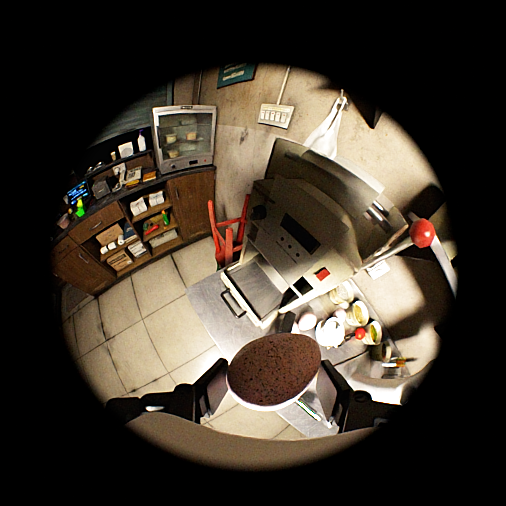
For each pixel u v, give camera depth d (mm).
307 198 157
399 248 121
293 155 187
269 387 54
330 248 166
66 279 435
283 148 182
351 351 405
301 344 75
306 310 475
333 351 399
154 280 1200
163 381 730
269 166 206
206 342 1030
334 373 54
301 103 245
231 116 500
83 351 495
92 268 668
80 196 382
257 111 386
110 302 915
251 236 359
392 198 240
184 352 932
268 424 675
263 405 51
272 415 737
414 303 267
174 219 1254
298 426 227
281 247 251
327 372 59
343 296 490
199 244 1566
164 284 1210
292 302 329
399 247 121
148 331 928
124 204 701
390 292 361
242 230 930
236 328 395
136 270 1194
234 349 358
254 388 55
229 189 960
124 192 569
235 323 403
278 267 290
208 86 381
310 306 487
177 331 1014
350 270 154
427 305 212
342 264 161
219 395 63
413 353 263
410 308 285
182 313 1113
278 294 441
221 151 772
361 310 471
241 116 461
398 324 344
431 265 185
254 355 71
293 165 235
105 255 786
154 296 1117
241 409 744
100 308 832
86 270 615
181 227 1224
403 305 314
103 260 765
